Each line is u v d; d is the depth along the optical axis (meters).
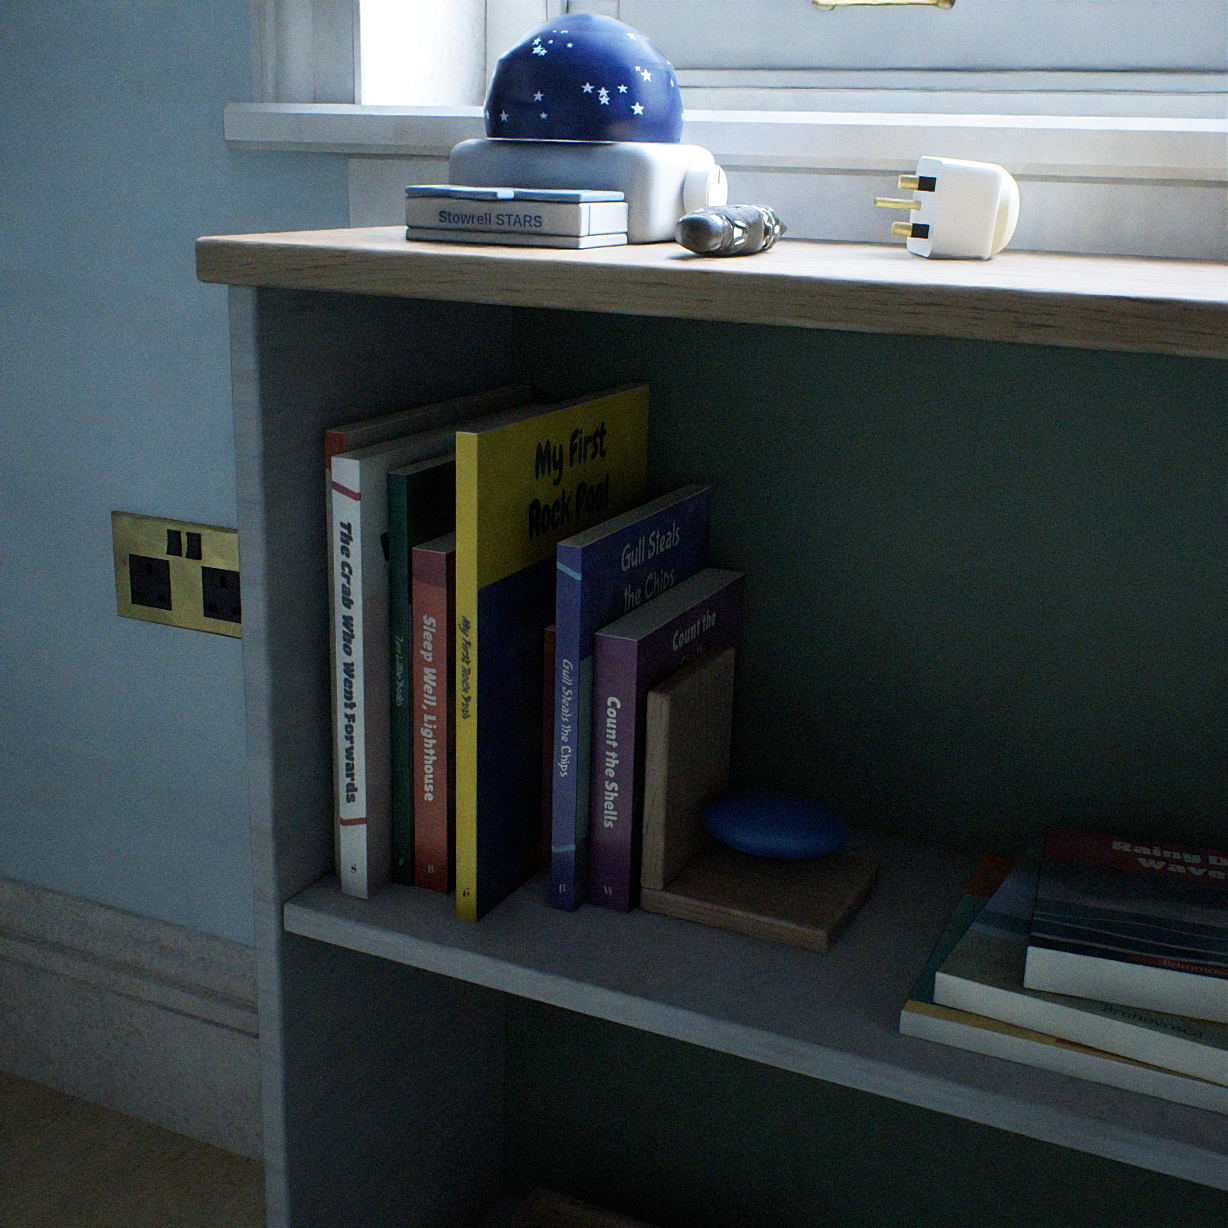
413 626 0.852
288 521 0.829
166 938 1.323
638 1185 1.144
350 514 0.820
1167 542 0.873
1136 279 0.666
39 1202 1.267
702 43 1.099
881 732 0.975
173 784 1.286
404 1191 1.056
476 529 0.794
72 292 1.203
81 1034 1.384
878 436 0.929
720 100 1.092
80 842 1.350
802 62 1.073
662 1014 0.782
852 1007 0.783
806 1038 0.755
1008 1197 1.017
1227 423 0.844
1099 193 0.858
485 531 0.801
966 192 0.752
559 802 0.856
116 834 1.329
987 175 0.750
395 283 0.726
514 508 0.826
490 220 0.771
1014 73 1.006
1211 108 0.962
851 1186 1.066
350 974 0.952
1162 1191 0.970
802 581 0.972
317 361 0.831
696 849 0.909
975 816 0.962
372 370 0.879
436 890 0.890
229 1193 1.285
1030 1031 0.742
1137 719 0.904
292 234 0.813
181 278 1.156
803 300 0.645
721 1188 1.113
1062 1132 0.705
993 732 0.943
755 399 0.956
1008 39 1.013
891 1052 0.745
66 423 1.239
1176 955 0.736
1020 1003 0.742
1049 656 0.917
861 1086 0.744
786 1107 1.073
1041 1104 0.707
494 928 0.852
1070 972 0.737
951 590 0.933
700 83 1.096
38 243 1.206
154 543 1.222
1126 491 0.876
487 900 0.864
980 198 0.753
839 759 0.991
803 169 0.927
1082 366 0.869
